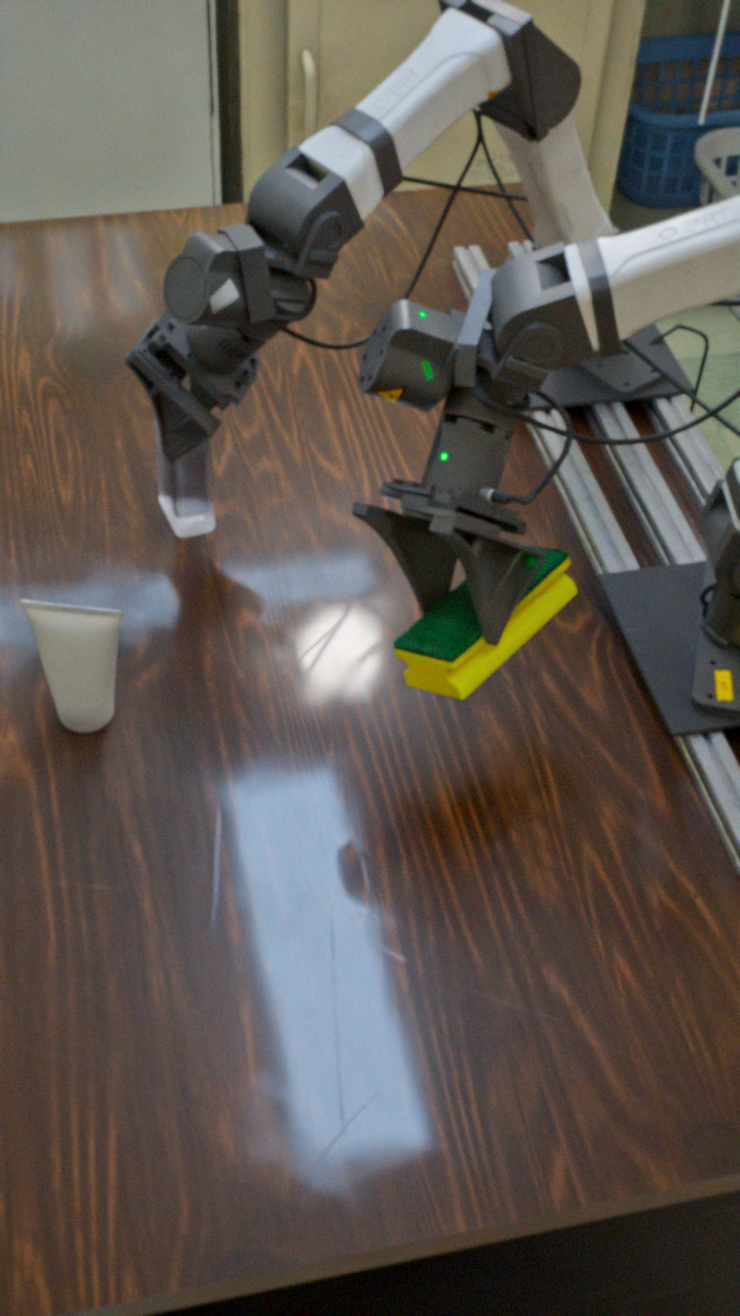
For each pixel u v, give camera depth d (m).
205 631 1.343
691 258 1.003
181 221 1.817
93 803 1.205
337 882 1.163
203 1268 0.954
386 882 1.165
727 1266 1.503
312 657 1.326
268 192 1.195
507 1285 1.481
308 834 1.193
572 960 1.123
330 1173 1.001
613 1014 1.093
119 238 1.785
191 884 1.156
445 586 1.171
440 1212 0.986
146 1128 1.017
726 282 1.018
